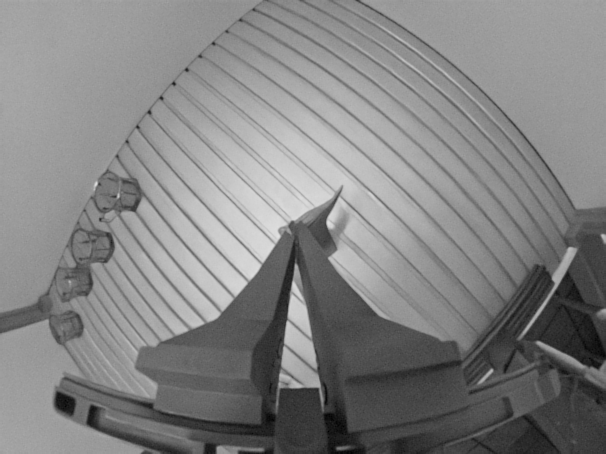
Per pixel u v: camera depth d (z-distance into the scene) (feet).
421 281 1.348
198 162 1.494
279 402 0.164
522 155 1.260
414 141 1.342
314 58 1.388
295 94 1.397
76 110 1.006
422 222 1.315
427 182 1.328
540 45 0.676
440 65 1.304
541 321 3.604
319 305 0.241
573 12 0.388
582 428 0.284
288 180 1.393
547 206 1.216
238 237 1.459
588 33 0.395
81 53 0.788
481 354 1.146
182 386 0.171
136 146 1.510
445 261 1.297
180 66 1.431
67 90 0.867
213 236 1.435
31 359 1.181
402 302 1.320
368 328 0.195
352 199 1.357
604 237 1.967
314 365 1.365
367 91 1.353
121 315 1.511
